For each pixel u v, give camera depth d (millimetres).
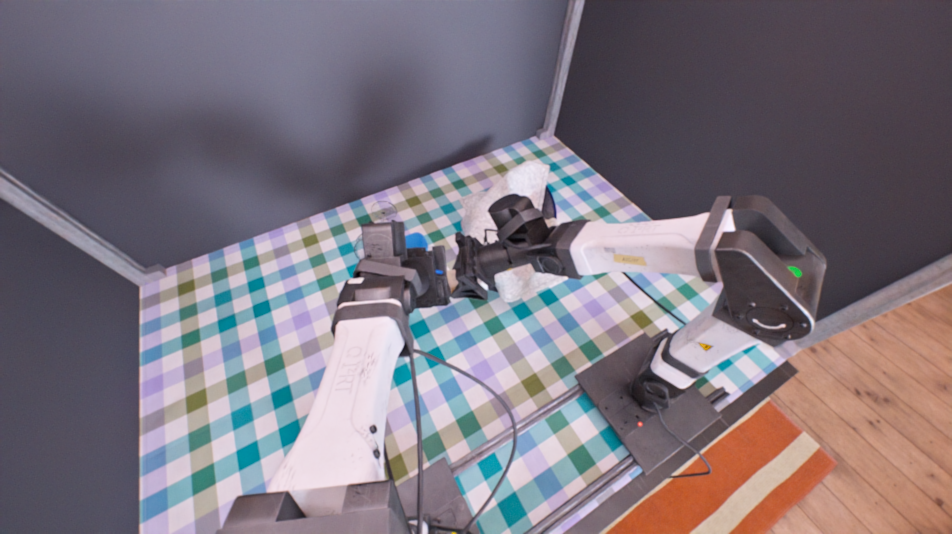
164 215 764
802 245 337
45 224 642
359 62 733
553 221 845
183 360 725
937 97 453
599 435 640
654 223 407
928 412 1411
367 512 182
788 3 540
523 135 1146
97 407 584
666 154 833
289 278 844
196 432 644
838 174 571
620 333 758
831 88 537
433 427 648
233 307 797
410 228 937
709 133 725
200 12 560
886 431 1371
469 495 586
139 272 802
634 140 897
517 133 1125
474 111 975
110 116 598
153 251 812
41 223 638
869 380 1487
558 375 704
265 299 810
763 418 1392
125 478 576
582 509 575
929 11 432
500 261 571
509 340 749
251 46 624
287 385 694
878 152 520
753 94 629
